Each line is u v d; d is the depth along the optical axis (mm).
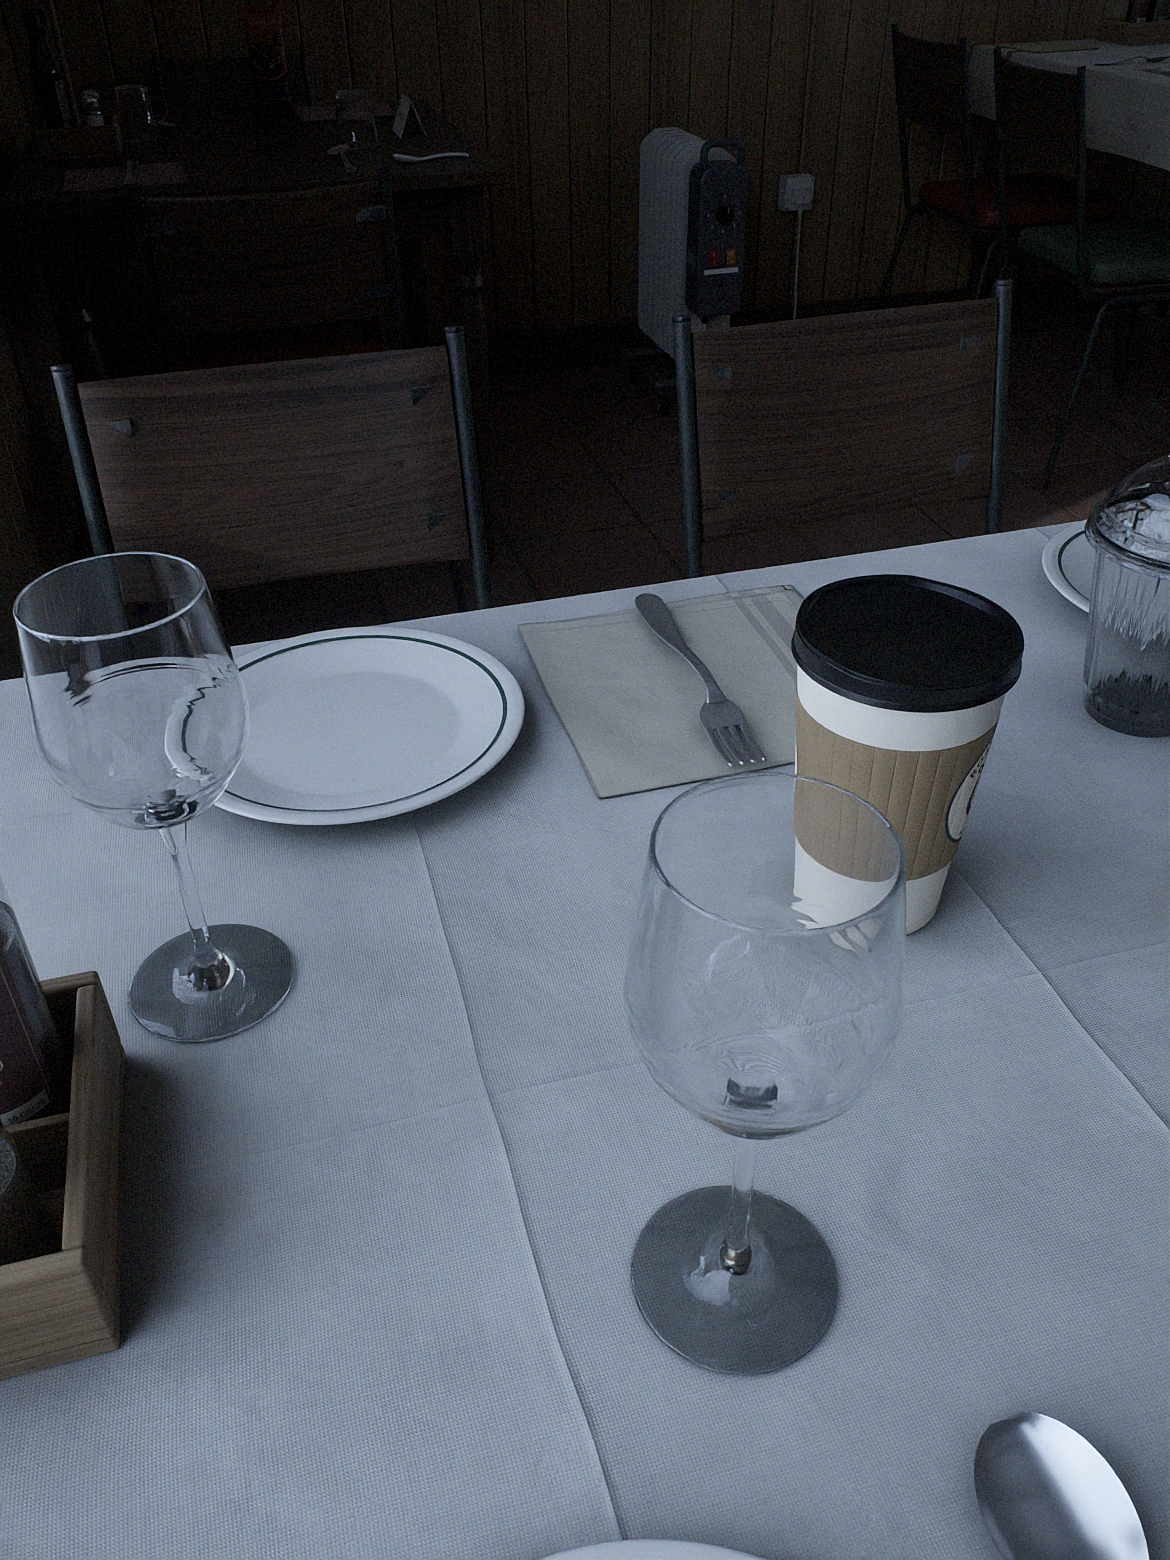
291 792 660
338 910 596
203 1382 411
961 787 521
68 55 2823
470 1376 411
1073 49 3181
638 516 2737
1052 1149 479
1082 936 573
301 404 1099
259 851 633
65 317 2072
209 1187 472
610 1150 482
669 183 3005
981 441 1241
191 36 2865
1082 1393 403
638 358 3577
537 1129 491
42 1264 391
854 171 3457
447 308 3366
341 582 2504
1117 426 3117
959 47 2823
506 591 2462
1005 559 883
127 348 2759
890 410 1214
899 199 3537
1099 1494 370
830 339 1172
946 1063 514
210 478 1099
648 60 3156
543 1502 379
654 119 3239
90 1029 470
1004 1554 360
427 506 1150
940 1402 402
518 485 2880
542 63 3095
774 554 2570
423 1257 446
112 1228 439
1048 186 3241
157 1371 414
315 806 640
